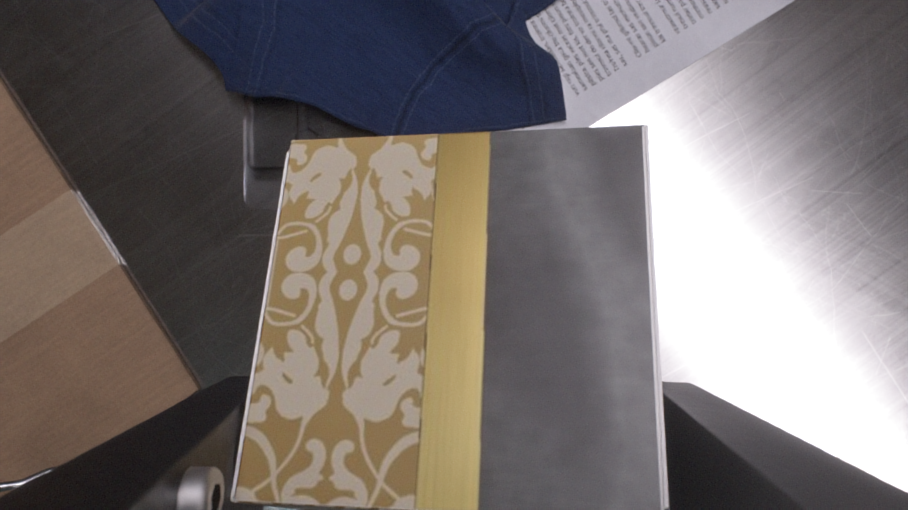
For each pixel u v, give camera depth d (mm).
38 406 372
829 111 367
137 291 374
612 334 86
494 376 86
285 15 355
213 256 376
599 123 371
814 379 361
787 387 361
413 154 100
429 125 371
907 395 359
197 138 379
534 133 98
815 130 367
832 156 366
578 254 90
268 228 376
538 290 89
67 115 383
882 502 63
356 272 95
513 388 85
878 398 359
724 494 78
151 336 371
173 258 377
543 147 97
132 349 371
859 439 359
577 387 84
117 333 372
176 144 380
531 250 91
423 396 87
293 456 87
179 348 375
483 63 362
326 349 91
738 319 364
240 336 374
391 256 95
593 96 371
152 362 370
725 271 365
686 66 370
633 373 83
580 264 90
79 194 381
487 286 91
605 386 83
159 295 376
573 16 374
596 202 92
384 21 365
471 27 353
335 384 89
